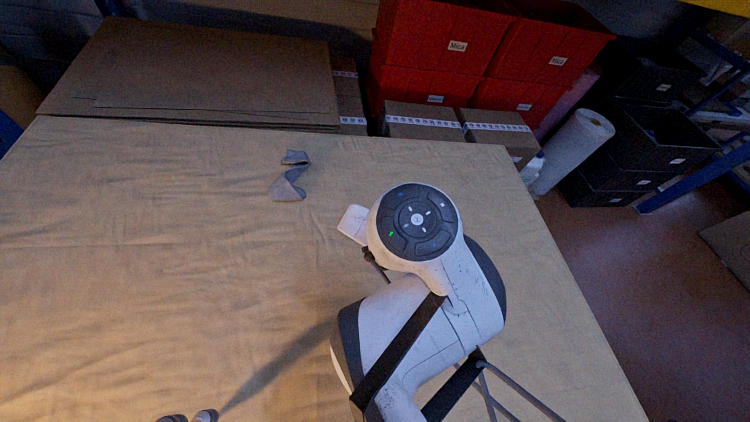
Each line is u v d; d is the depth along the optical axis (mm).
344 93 1438
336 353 242
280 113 1091
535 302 789
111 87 986
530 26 1282
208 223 724
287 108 1110
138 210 706
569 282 851
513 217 957
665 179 1942
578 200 2040
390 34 1237
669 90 1849
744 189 2787
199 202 752
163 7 1527
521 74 1494
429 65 1372
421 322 221
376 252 254
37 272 588
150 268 637
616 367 729
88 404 493
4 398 476
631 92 1814
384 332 236
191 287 632
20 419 467
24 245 611
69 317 556
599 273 1805
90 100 944
